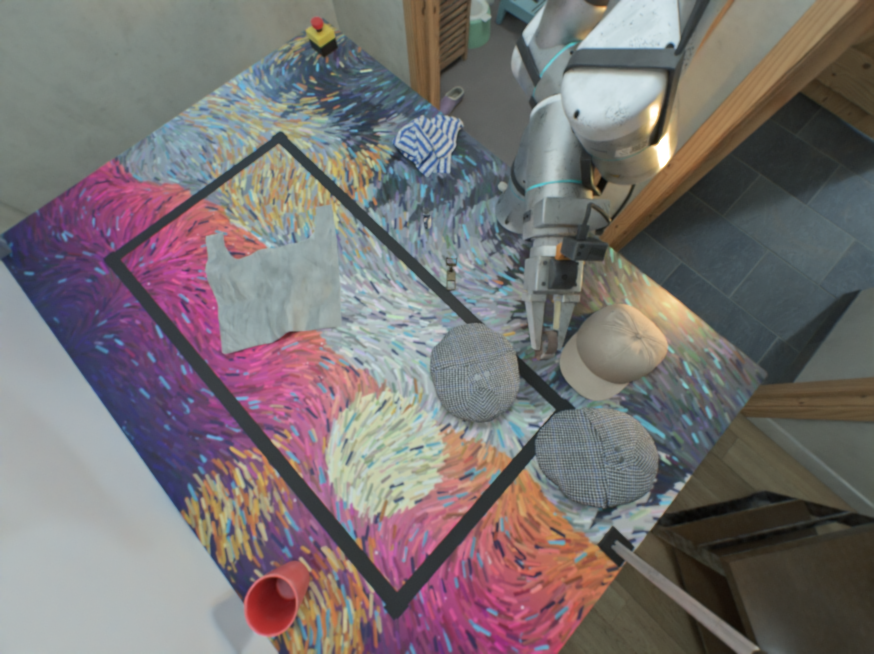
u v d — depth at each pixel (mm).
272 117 1028
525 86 604
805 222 1776
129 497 679
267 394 811
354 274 891
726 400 799
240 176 973
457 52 1994
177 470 768
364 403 803
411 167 977
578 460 702
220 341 846
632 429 690
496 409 710
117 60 1248
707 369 818
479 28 2020
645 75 271
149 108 1417
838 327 1535
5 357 699
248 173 976
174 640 551
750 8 659
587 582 705
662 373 817
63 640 449
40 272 899
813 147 1900
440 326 852
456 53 1993
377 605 697
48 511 549
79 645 458
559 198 417
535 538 727
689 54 283
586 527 731
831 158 1882
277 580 703
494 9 2199
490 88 2028
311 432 787
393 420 793
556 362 826
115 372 827
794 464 1469
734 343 1611
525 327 849
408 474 762
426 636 682
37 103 1182
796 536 1254
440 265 895
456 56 2011
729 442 1495
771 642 940
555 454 729
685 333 842
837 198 1813
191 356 836
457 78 2050
